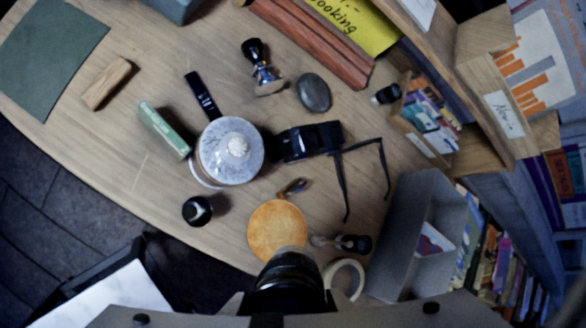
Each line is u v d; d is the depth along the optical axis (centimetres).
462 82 50.2
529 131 50.5
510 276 130.0
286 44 59.3
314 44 58.4
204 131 39.3
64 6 35.4
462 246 92.3
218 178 39.3
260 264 50.0
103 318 7.2
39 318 35.6
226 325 7.9
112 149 40.0
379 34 61.5
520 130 51.9
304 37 57.6
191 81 47.5
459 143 81.7
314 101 57.1
